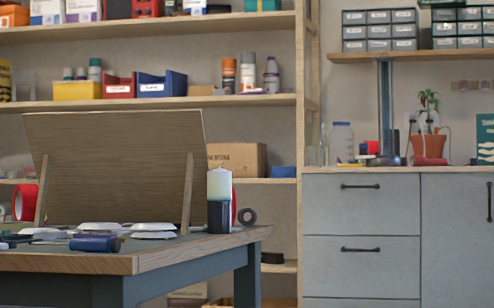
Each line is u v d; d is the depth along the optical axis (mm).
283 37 4143
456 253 3350
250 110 4174
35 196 2384
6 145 4490
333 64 4087
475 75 3925
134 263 1536
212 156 3891
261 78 4164
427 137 3728
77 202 2288
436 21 3819
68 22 4187
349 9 3909
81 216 2309
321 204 3485
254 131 4166
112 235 1740
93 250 1599
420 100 3806
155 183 2224
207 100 3836
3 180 4074
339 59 3924
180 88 4082
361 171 3441
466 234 3343
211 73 4226
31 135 2206
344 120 4068
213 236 2028
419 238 3387
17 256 1585
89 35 4245
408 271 3394
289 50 4134
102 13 4287
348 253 3453
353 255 3448
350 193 3457
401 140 4001
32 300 1629
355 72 4061
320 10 4108
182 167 2189
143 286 1704
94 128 2169
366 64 4049
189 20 3867
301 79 3734
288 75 4133
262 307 4089
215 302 4017
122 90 4011
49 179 2265
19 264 1583
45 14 4213
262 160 3956
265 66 4070
